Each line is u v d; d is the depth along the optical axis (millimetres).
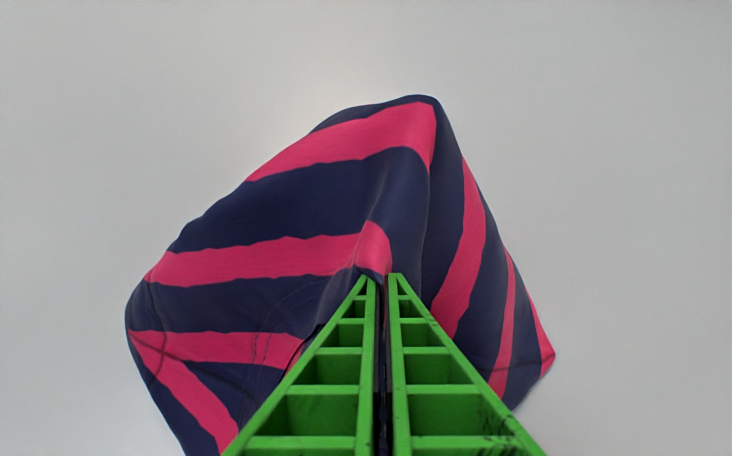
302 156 174
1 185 291
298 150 175
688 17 393
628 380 261
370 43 360
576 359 265
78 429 236
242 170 306
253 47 351
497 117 336
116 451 233
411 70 350
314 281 185
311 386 87
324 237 179
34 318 258
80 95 324
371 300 124
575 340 270
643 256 295
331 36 361
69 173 298
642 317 278
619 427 251
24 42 341
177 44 348
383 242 142
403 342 113
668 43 378
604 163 324
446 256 188
